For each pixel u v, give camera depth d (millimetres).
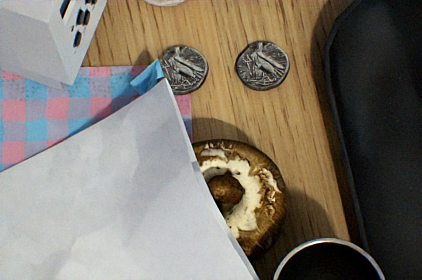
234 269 487
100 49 548
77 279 517
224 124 539
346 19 535
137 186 513
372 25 541
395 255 516
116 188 520
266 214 495
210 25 551
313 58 547
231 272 488
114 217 518
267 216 495
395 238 518
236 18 552
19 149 534
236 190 487
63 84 535
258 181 498
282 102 542
